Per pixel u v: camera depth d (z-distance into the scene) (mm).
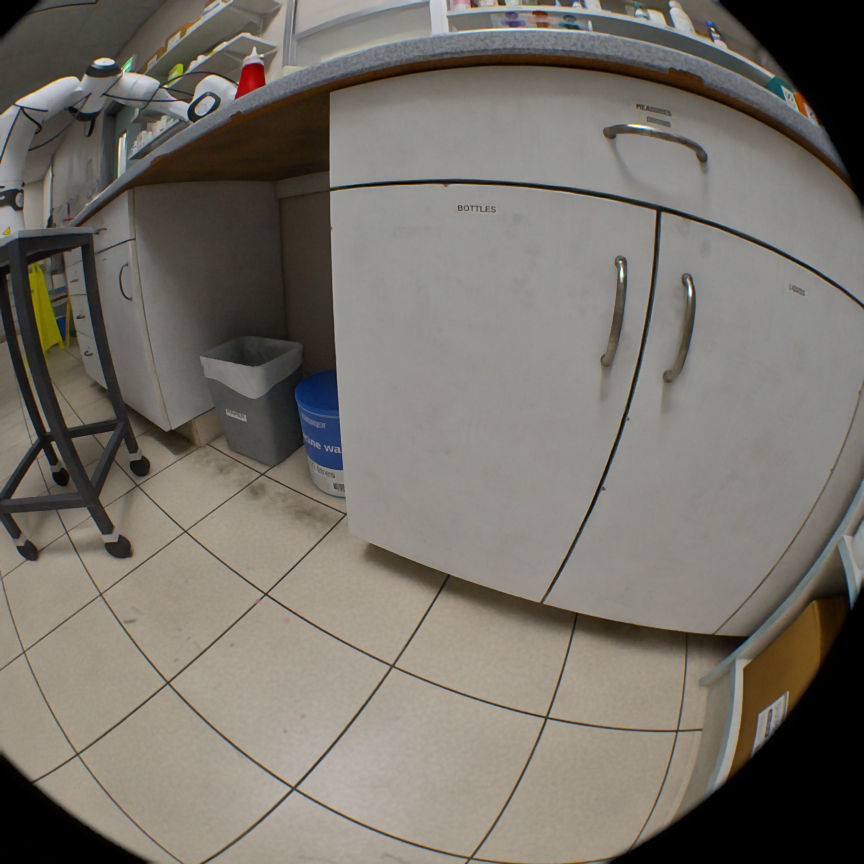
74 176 2308
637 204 257
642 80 171
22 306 383
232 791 245
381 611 618
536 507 435
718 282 221
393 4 611
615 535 382
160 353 922
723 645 341
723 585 293
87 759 183
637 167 226
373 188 381
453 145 314
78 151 2115
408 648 539
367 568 719
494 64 249
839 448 138
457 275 377
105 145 1766
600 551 402
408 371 460
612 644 467
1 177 318
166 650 475
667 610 362
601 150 238
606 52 163
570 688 408
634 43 138
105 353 778
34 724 175
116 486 901
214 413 1147
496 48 216
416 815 233
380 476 560
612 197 266
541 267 326
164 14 966
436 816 228
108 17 752
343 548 771
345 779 299
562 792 220
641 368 304
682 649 389
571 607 463
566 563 440
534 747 320
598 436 357
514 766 294
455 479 487
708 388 263
